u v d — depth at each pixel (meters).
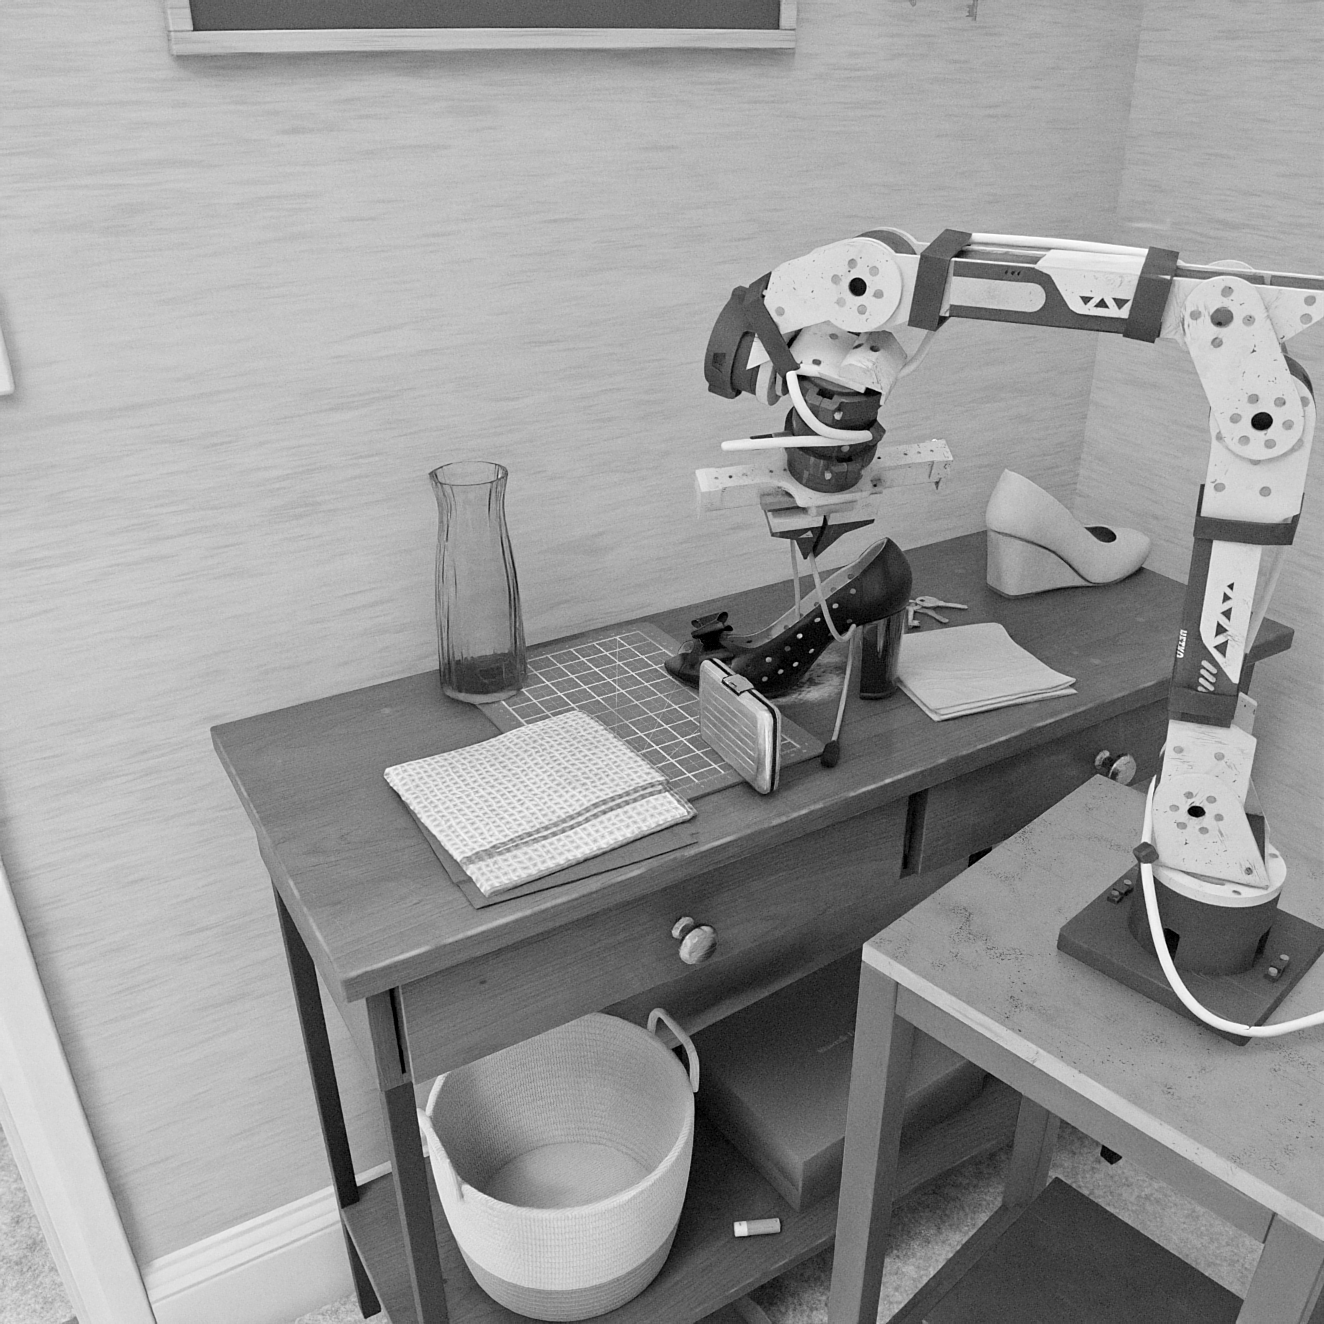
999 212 1.327
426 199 1.000
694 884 0.924
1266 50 1.213
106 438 0.943
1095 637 1.212
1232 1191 0.704
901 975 0.858
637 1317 1.198
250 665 1.080
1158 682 1.130
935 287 0.716
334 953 0.792
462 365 1.074
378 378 1.039
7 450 0.909
